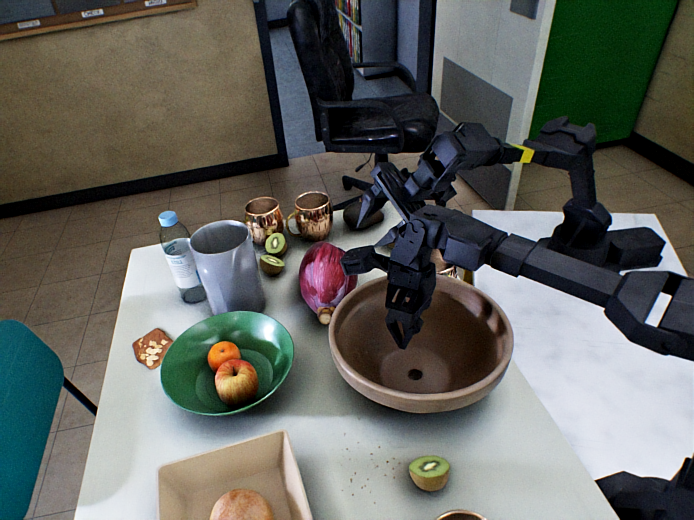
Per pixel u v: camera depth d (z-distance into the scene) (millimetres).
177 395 807
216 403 833
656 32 2406
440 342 852
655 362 935
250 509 637
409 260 656
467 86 2490
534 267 546
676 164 2520
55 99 2722
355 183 2736
